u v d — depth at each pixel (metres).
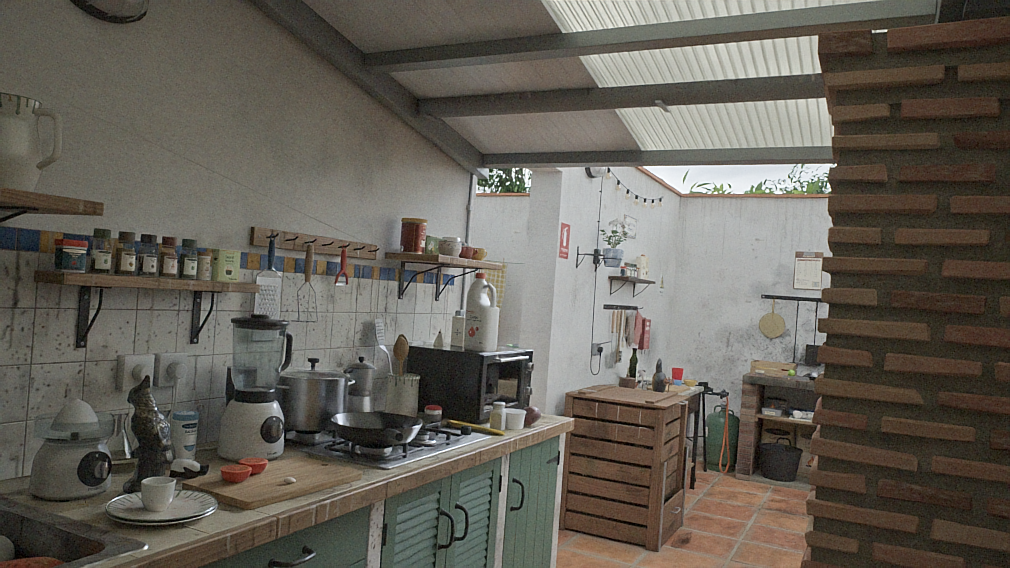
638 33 2.038
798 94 2.185
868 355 1.548
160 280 1.766
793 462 5.849
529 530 2.691
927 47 1.496
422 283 2.996
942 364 1.488
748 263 6.504
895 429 1.519
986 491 1.458
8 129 1.392
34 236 1.603
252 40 2.128
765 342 6.414
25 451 1.615
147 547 1.260
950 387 1.493
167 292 1.914
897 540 1.525
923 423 1.499
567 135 2.895
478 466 2.302
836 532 1.577
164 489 1.404
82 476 1.474
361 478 1.802
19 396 1.596
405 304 2.893
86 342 1.718
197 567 1.299
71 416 1.500
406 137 2.844
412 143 2.883
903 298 1.523
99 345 1.754
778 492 5.628
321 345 2.465
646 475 4.123
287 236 2.277
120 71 1.769
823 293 1.594
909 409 1.524
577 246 4.538
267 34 2.178
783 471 5.850
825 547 1.575
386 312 2.784
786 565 4.012
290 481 1.646
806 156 2.640
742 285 6.520
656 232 6.144
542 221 4.303
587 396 4.279
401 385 2.626
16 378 1.588
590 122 2.739
